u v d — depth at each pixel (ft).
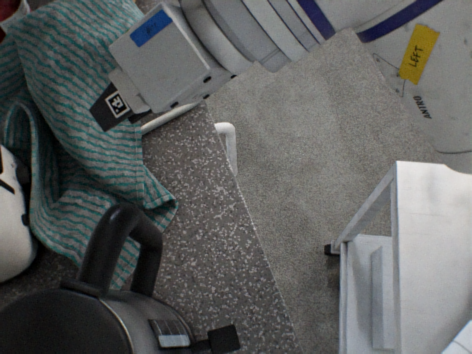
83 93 1.811
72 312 1.017
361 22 0.974
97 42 1.752
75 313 1.016
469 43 0.874
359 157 5.125
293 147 5.202
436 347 2.240
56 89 1.739
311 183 5.034
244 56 1.041
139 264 1.560
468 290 2.334
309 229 4.844
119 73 1.003
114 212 1.163
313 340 4.435
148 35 0.960
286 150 5.191
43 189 1.891
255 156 5.179
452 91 0.927
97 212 1.793
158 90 0.983
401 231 2.462
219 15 0.988
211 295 1.761
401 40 0.926
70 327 1.002
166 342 1.251
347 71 5.546
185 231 1.859
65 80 1.745
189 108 2.033
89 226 1.764
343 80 5.501
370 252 4.014
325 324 4.485
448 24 0.870
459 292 2.332
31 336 0.995
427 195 2.530
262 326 1.712
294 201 4.965
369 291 3.892
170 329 1.358
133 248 1.827
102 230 1.121
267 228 4.866
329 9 0.929
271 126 5.311
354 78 5.506
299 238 4.813
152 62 0.972
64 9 1.762
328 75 5.535
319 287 4.619
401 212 2.501
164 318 1.389
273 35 0.945
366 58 5.604
